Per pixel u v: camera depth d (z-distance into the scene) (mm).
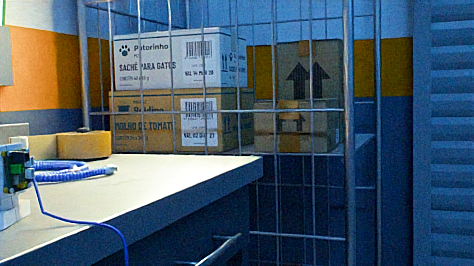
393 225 1819
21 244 446
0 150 500
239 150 1225
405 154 1785
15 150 510
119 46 1381
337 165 1873
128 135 1374
